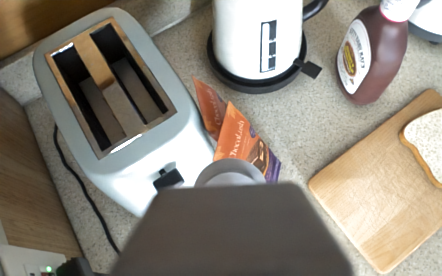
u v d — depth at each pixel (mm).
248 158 446
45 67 451
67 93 432
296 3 492
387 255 493
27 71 602
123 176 392
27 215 448
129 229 552
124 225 555
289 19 505
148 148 396
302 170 567
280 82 607
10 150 507
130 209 486
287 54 569
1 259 278
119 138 481
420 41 644
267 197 65
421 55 633
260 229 51
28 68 598
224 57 588
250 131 448
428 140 540
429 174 524
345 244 518
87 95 512
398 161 544
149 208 63
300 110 609
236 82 617
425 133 545
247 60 562
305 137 589
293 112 608
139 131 403
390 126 568
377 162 546
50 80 443
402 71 623
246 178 195
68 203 576
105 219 561
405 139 544
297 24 534
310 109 608
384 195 526
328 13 685
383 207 519
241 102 623
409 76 618
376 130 567
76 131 411
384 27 462
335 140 583
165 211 61
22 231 414
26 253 314
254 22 490
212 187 73
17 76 599
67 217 575
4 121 543
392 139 559
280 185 71
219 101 464
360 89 547
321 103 611
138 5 619
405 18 445
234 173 195
